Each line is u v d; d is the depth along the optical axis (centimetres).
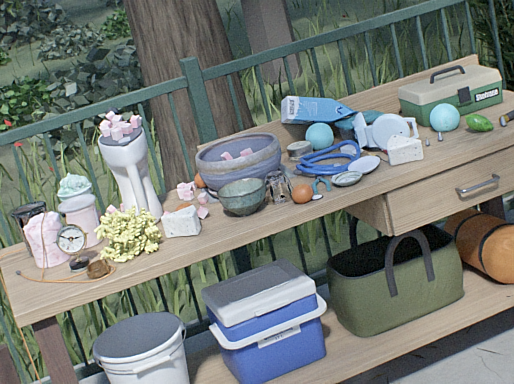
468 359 315.2
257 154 275.6
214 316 292.1
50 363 247.6
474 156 277.0
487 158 280.7
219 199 265.5
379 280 296.4
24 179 318.9
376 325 300.5
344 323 311.4
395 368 321.2
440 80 313.2
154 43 467.9
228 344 281.1
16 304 244.5
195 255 251.6
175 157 487.4
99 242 274.9
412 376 313.7
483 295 309.5
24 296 248.6
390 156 275.3
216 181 279.1
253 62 338.3
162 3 459.3
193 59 328.3
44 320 244.1
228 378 298.2
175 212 263.9
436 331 294.6
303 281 287.6
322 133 307.5
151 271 248.1
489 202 345.0
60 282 252.1
